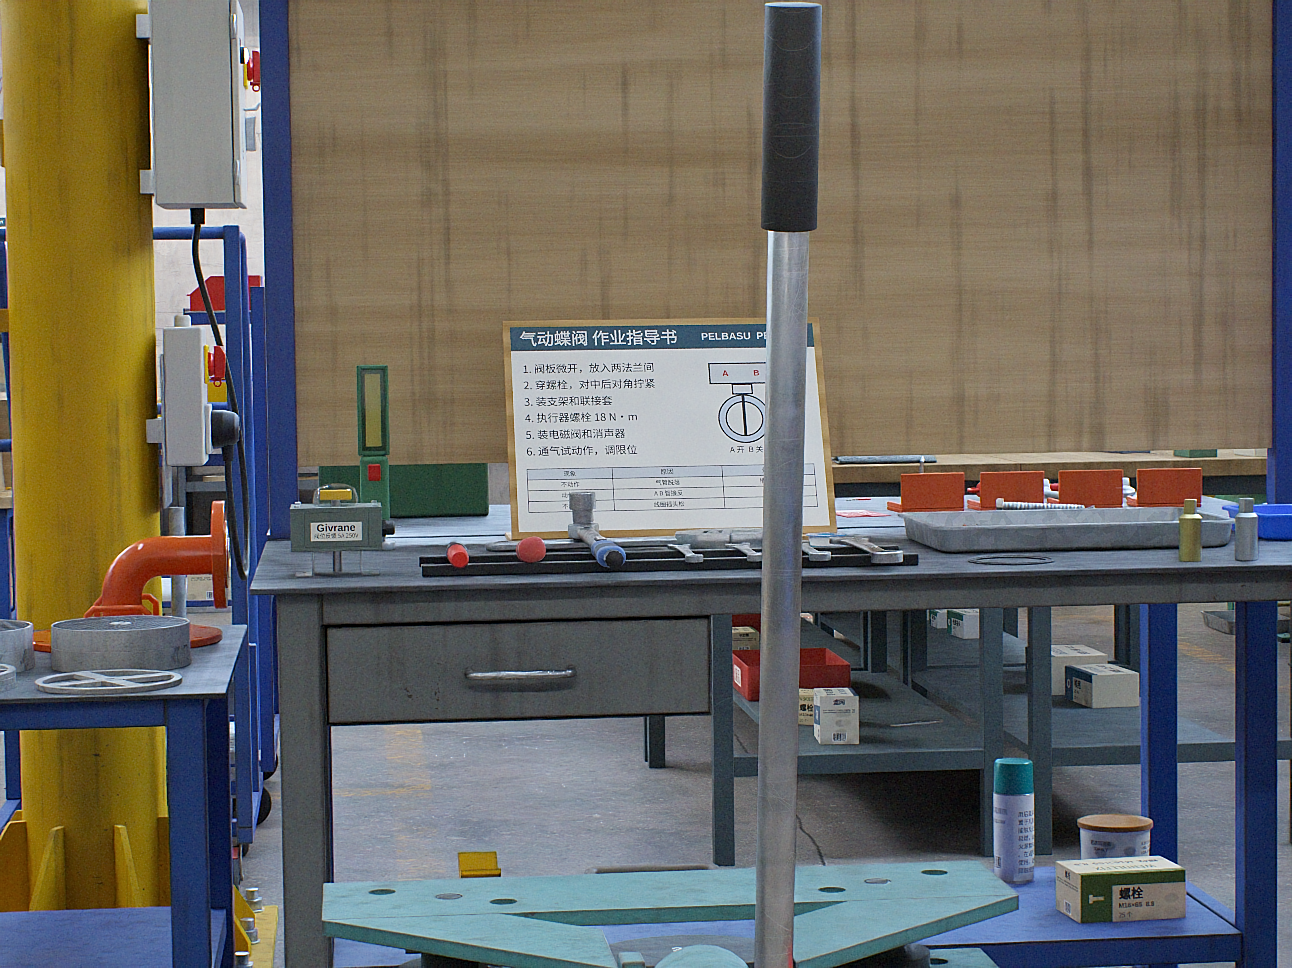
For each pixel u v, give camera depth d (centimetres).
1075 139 394.3
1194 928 410.4
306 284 383.9
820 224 391.1
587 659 322.6
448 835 586.3
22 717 360.7
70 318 455.7
